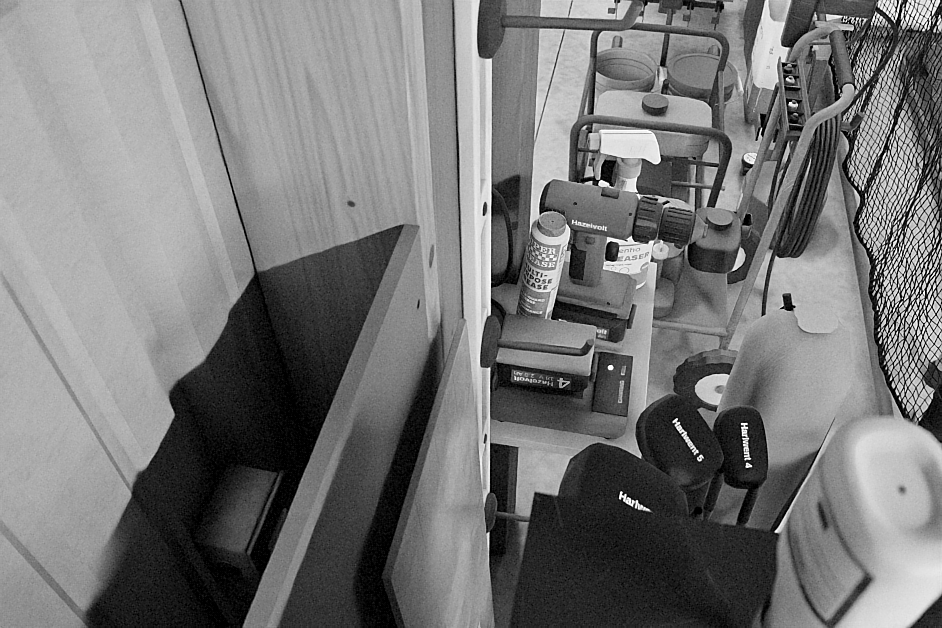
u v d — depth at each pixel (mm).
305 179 553
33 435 401
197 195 540
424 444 583
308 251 605
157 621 556
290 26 469
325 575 454
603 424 1015
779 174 2455
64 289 410
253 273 636
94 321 439
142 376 496
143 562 527
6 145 355
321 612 456
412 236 554
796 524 239
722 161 2282
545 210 1017
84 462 448
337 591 483
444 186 623
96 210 457
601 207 996
